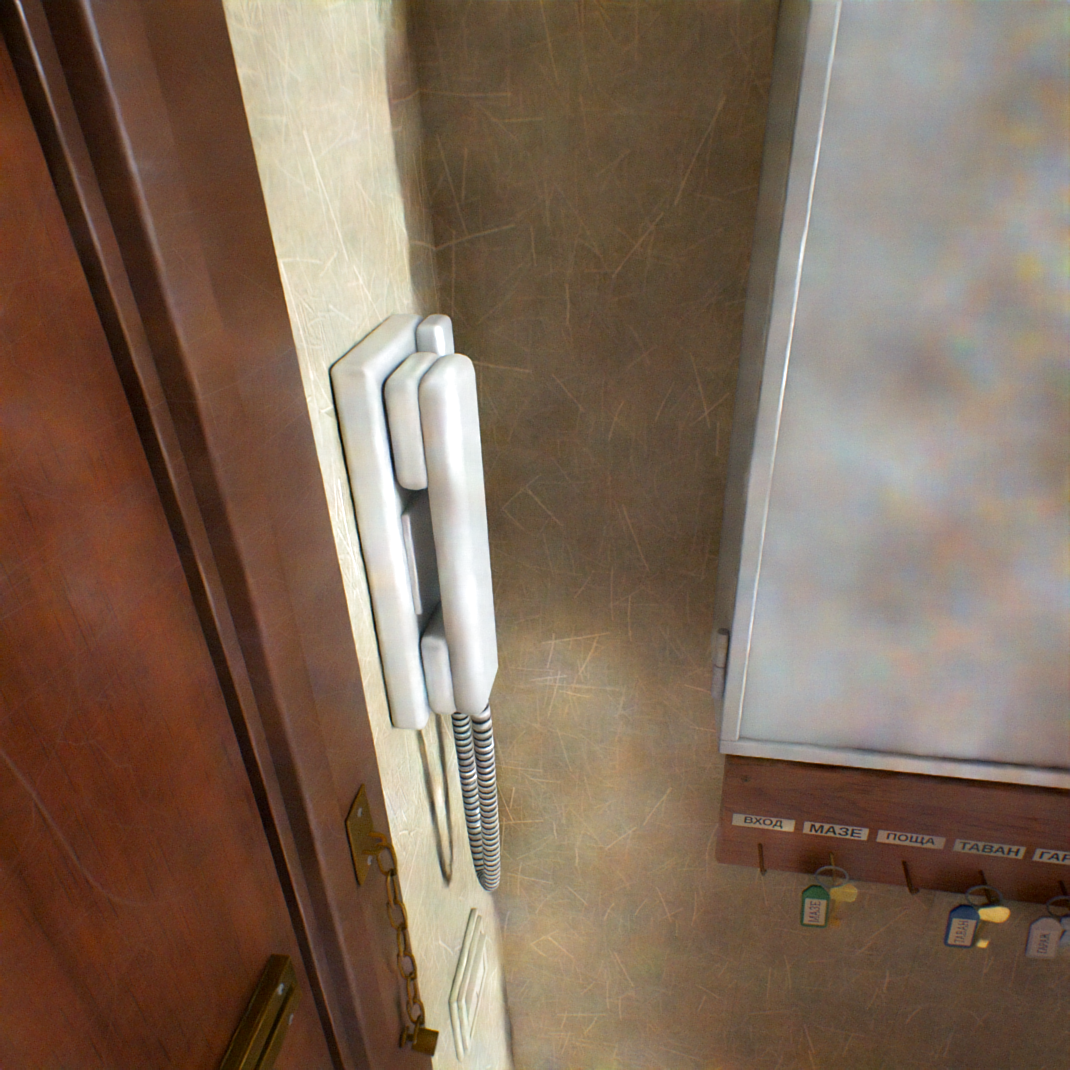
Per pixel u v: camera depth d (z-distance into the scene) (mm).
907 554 426
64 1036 218
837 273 360
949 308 361
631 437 539
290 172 308
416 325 403
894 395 384
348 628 348
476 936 678
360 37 369
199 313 232
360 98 371
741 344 491
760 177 442
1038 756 481
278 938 338
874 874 697
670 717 664
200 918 278
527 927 846
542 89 443
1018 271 349
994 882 678
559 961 867
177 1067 271
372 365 347
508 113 451
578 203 469
